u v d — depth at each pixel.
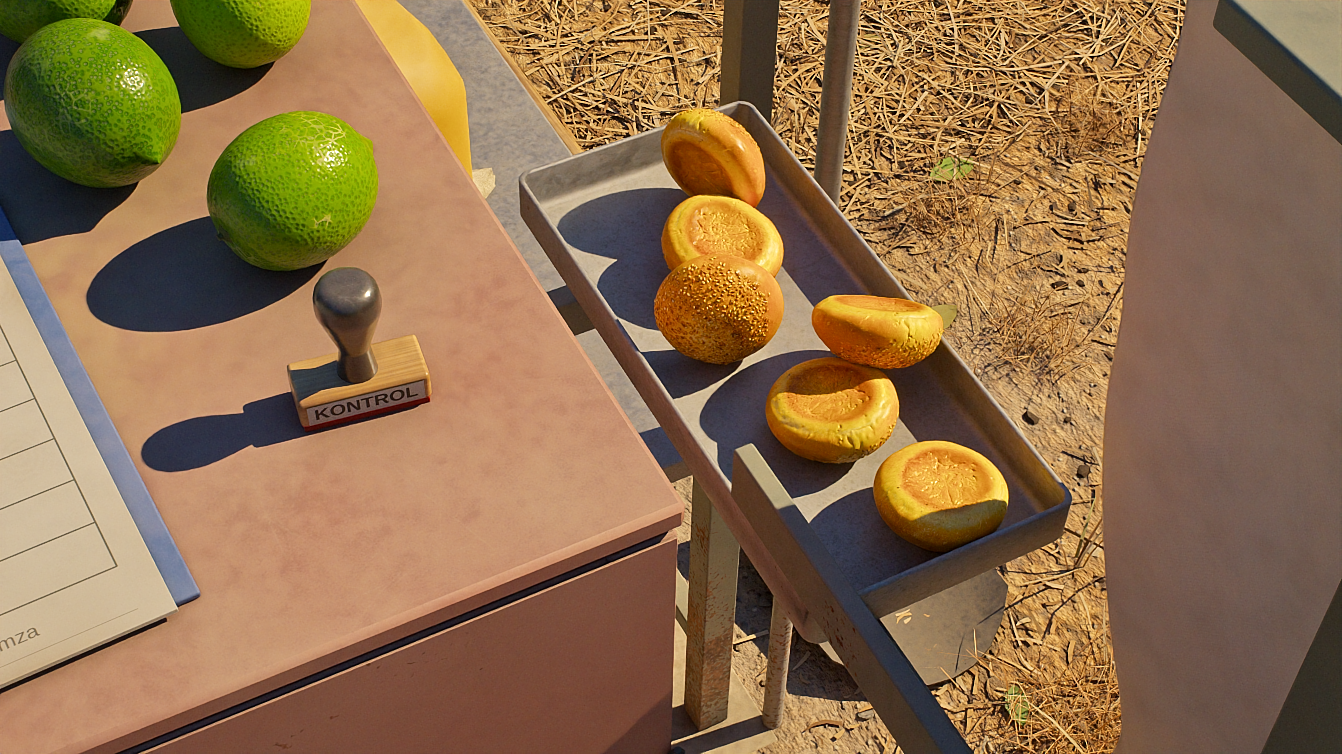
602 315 1.183
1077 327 2.524
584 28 2.901
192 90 0.895
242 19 0.863
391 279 0.818
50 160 0.817
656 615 0.787
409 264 0.824
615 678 0.806
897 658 0.948
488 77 2.061
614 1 2.938
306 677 0.709
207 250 0.827
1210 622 0.985
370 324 0.731
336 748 0.743
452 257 0.827
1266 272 0.850
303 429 0.764
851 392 1.128
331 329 0.729
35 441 0.750
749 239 1.212
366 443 0.759
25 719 0.675
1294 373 0.857
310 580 0.716
